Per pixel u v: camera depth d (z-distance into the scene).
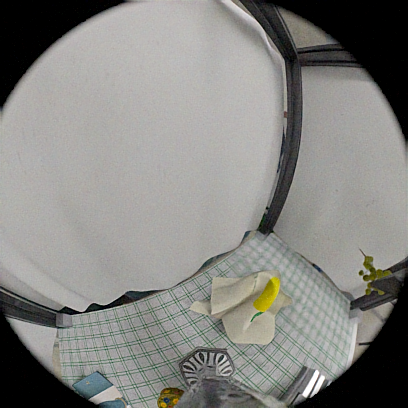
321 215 0.201
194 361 0.077
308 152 0.194
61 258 0.074
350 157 0.075
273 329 0.114
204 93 0.082
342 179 0.116
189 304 0.211
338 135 0.083
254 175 0.212
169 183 0.121
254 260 0.307
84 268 0.112
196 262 0.254
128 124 0.067
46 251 0.052
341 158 0.100
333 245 0.168
